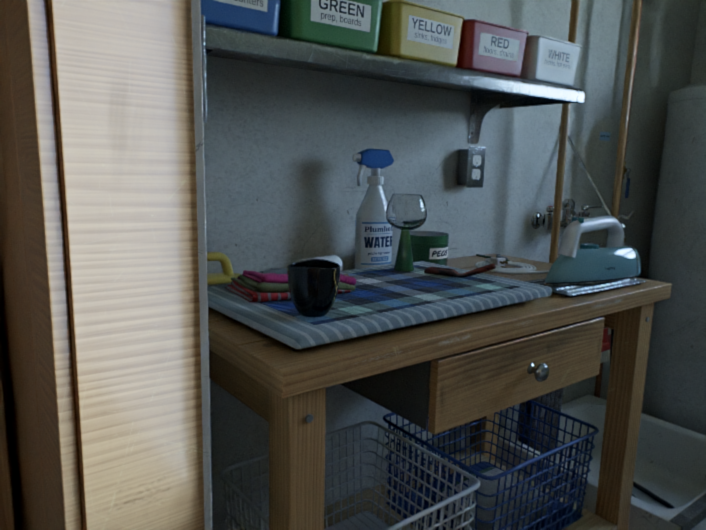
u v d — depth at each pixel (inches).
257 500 55.19
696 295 78.24
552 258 70.57
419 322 35.75
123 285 21.52
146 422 22.91
